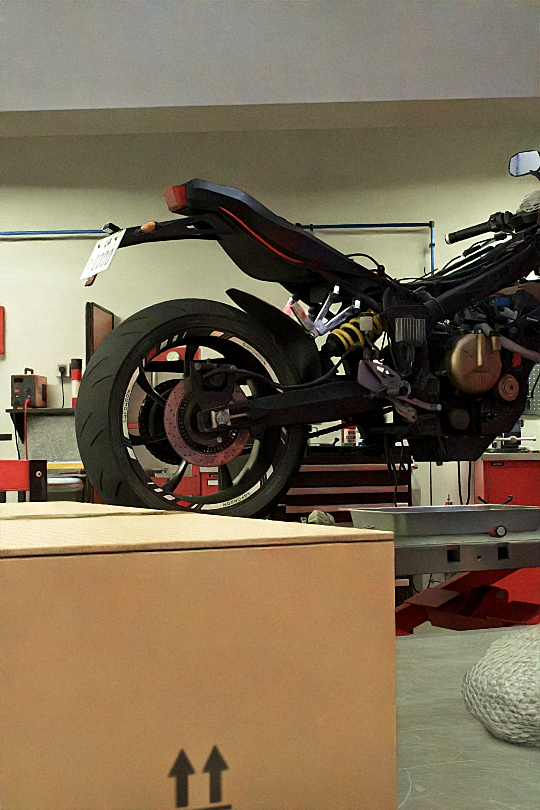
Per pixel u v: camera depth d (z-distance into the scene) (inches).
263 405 130.54
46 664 22.60
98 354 128.45
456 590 157.39
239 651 24.23
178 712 23.65
